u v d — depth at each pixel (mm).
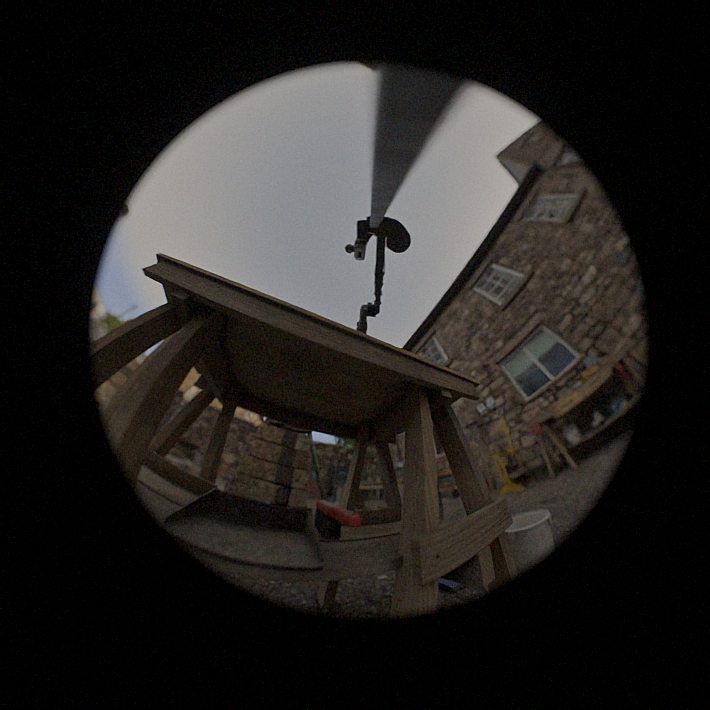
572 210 1200
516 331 2502
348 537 210
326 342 300
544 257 2032
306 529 208
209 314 248
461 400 3232
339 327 346
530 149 1790
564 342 1572
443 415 403
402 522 182
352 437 675
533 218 2293
